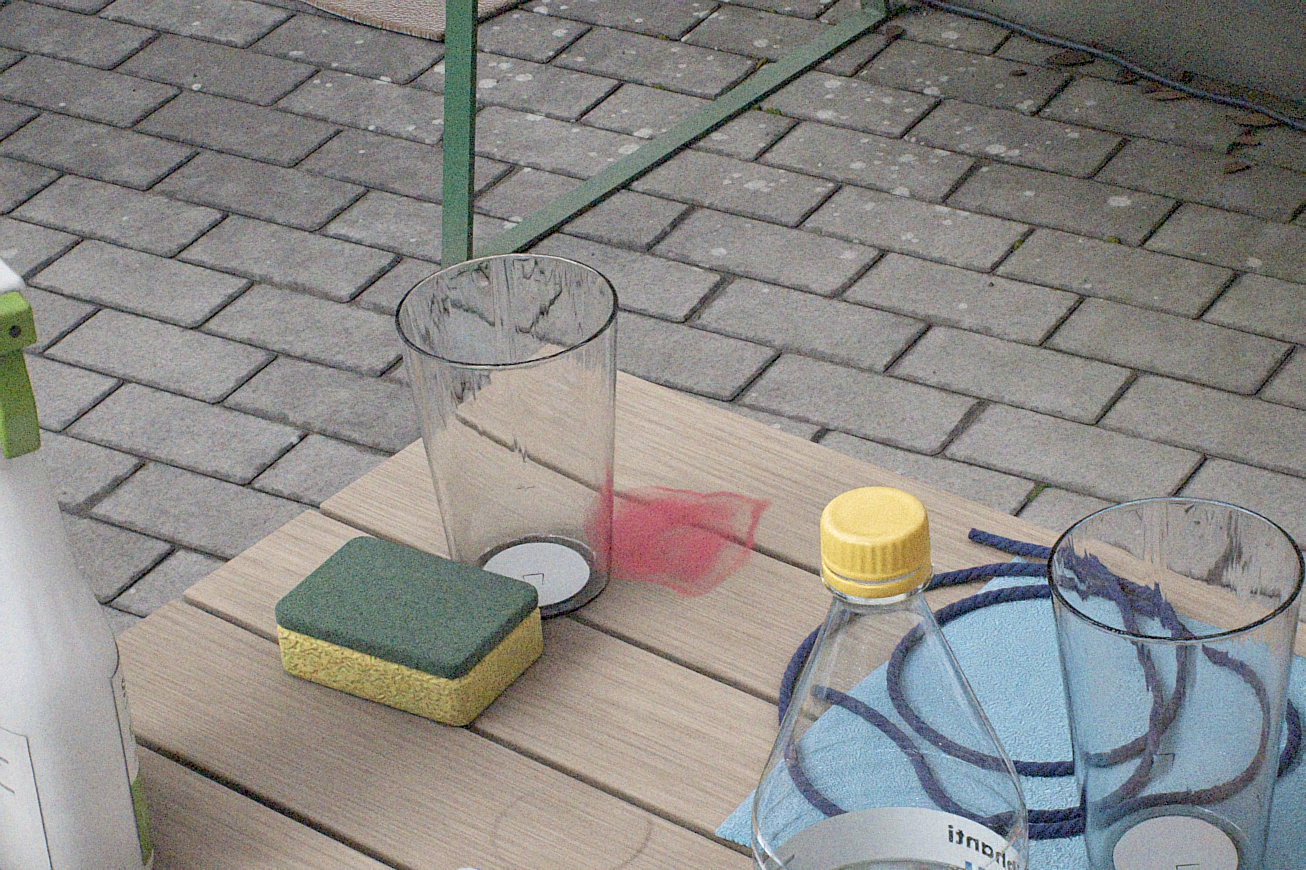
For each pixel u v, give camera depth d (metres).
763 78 3.722
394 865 1.502
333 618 1.585
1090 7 3.728
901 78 3.715
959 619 1.604
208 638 1.636
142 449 3.236
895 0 3.847
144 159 3.684
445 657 1.555
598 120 3.686
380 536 1.700
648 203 3.538
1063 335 3.286
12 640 1.424
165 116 3.758
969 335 3.298
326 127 3.714
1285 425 3.141
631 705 1.573
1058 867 1.463
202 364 3.348
